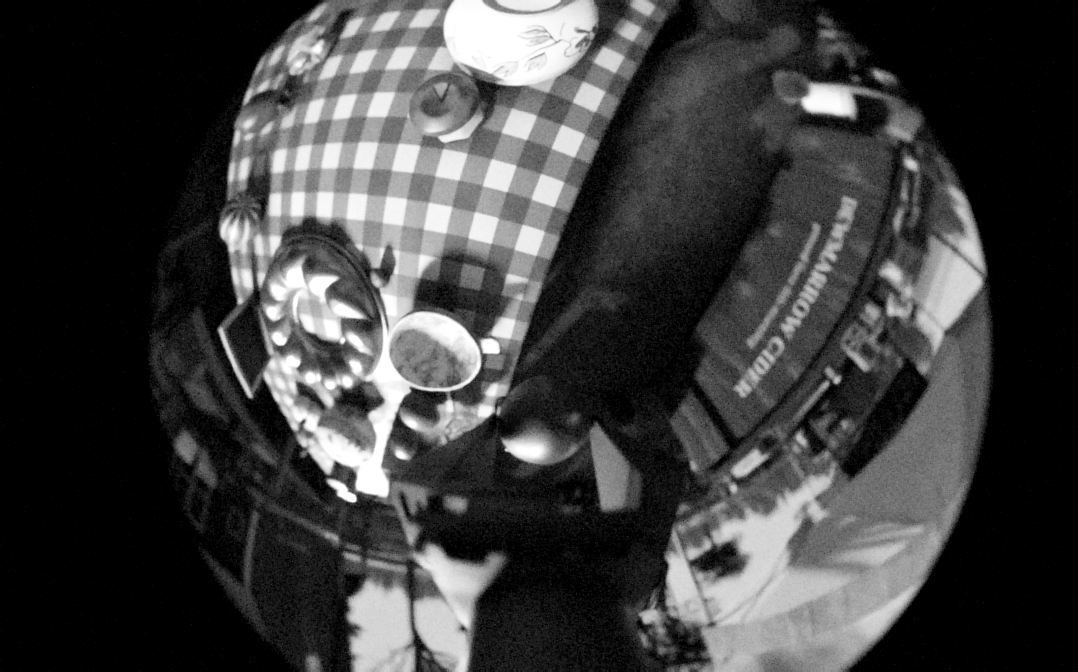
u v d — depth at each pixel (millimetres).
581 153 202
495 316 300
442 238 225
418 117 102
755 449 1240
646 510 66
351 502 2657
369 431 313
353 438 273
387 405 349
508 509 59
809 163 690
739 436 1134
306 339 224
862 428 1342
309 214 143
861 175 378
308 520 654
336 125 96
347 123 102
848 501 1147
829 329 725
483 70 98
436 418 339
